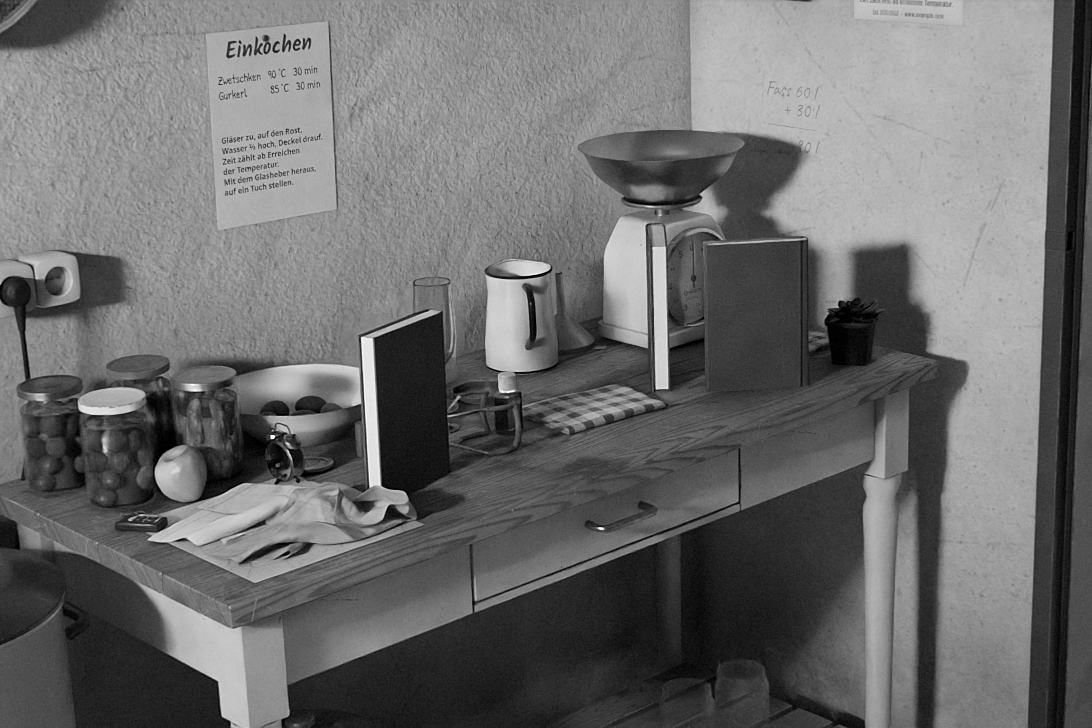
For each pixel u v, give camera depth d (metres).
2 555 2.473
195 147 2.872
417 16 3.091
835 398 2.968
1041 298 3.075
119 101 2.777
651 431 2.842
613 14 3.362
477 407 2.976
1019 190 3.061
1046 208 3.020
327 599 2.460
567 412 2.895
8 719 2.307
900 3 3.146
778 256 2.951
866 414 3.105
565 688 3.600
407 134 3.122
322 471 2.732
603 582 3.613
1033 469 3.157
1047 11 2.955
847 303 3.110
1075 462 3.120
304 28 2.954
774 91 3.378
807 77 3.319
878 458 3.135
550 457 2.752
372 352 2.541
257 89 2.920
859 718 3.556
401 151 3.120
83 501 2.658
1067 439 3.118
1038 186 3.034
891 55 3.182
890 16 3.166
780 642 3.660
